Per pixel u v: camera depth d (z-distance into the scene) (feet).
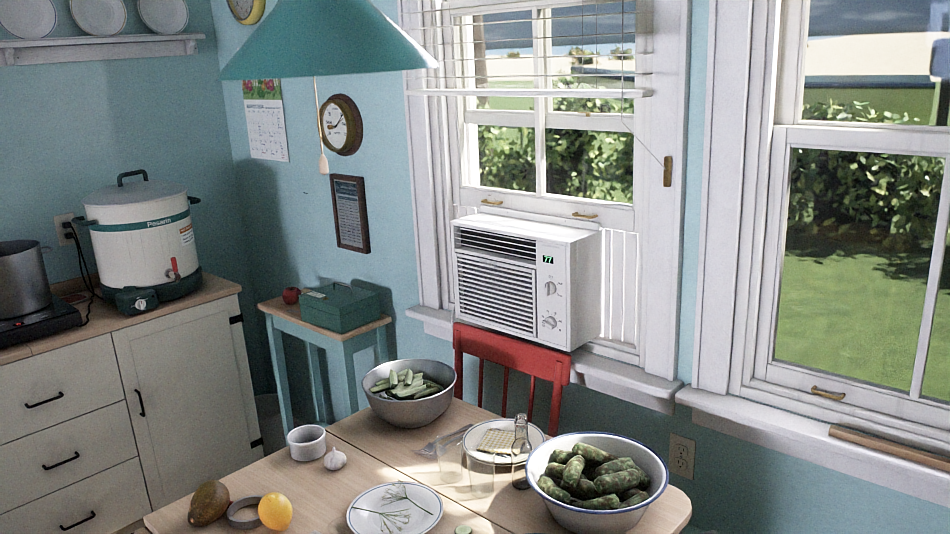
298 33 3.129
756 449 5.231
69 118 8.001
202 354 8.132
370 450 5.373
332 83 7.651
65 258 8.233
